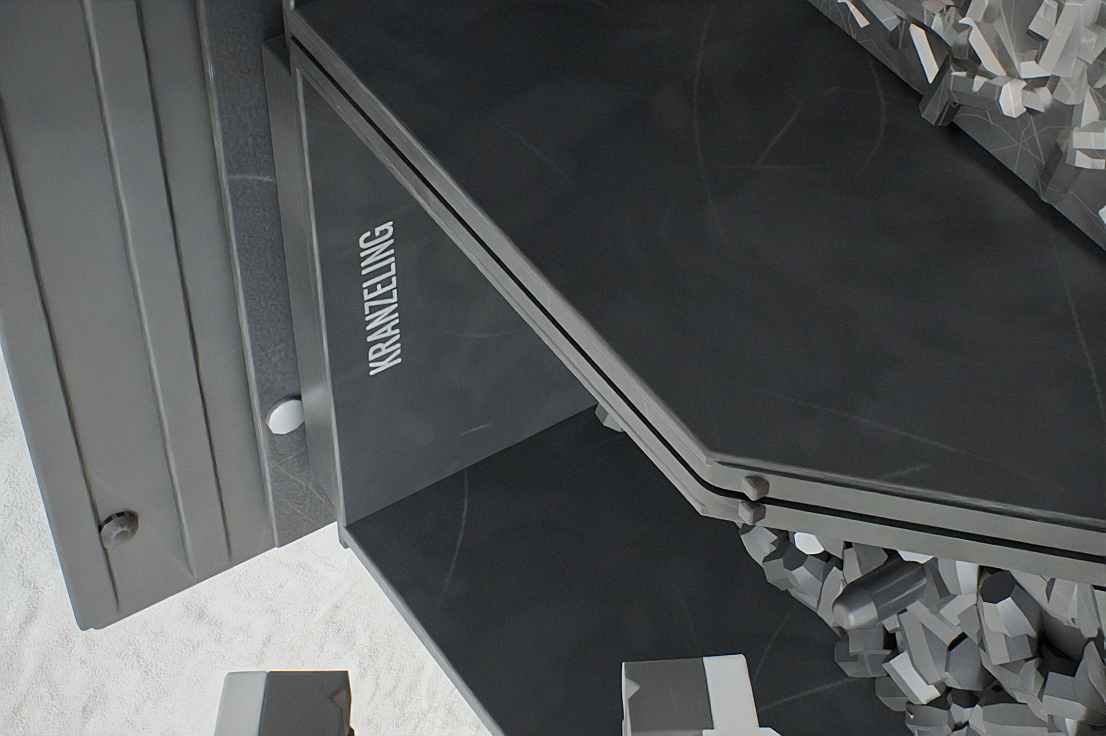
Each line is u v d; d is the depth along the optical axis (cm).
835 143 30.2
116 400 38.8
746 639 39.9
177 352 38.6
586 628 40.1
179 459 40.5
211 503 42.0
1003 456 26.2
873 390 26.9
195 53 34.6
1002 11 28.3
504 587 40.7
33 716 45.3
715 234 28.9
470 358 40.6
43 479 38.7
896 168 29.9
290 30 32.8
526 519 41.9
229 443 41.5
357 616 51.7
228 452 41.6
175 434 40.0
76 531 40.2
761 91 31.0
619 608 40.4
